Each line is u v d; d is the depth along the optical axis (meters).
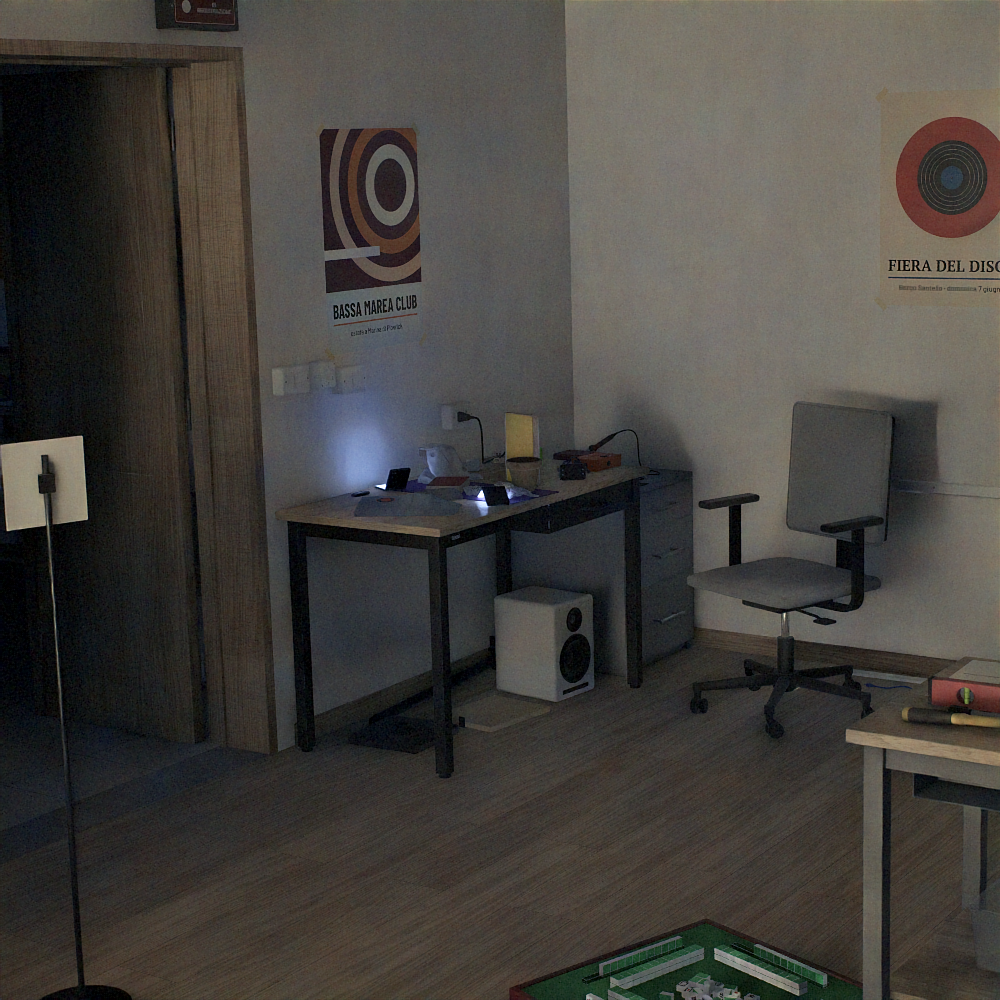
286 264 5.996
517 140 6.973
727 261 6.956
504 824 5.423
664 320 7.138
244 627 6.079
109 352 6.133
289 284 6.015
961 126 6.401
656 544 6.940
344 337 6.253
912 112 6.486
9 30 5.038
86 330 6.174
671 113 6.987
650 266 7.134
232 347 5.922
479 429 6.914
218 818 5.538
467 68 6.693
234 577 6.069
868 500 6.266
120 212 6.010
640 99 7.048
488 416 6.954
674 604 7.082
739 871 5.026
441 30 6.555
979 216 6.415
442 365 6.703
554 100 7.150
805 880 4.953
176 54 5.540
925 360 6.600
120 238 6.028
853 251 6.683
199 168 5.881
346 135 6.185
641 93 7.041
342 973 4.473
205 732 6.364
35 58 5.280
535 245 7.119
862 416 6.283
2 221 6.297
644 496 6.845
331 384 6.149
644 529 6.862
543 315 7.197
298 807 5.612
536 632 6.579
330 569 6.284
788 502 6.580
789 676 6.344
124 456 6.175
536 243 7.123
